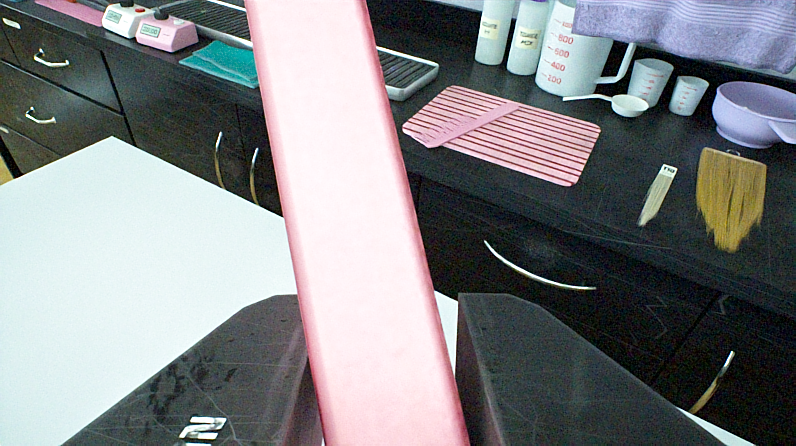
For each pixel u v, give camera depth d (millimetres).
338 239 74
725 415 639
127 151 827
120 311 567
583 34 668
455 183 646
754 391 596
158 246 653
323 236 74
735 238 540
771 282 499
